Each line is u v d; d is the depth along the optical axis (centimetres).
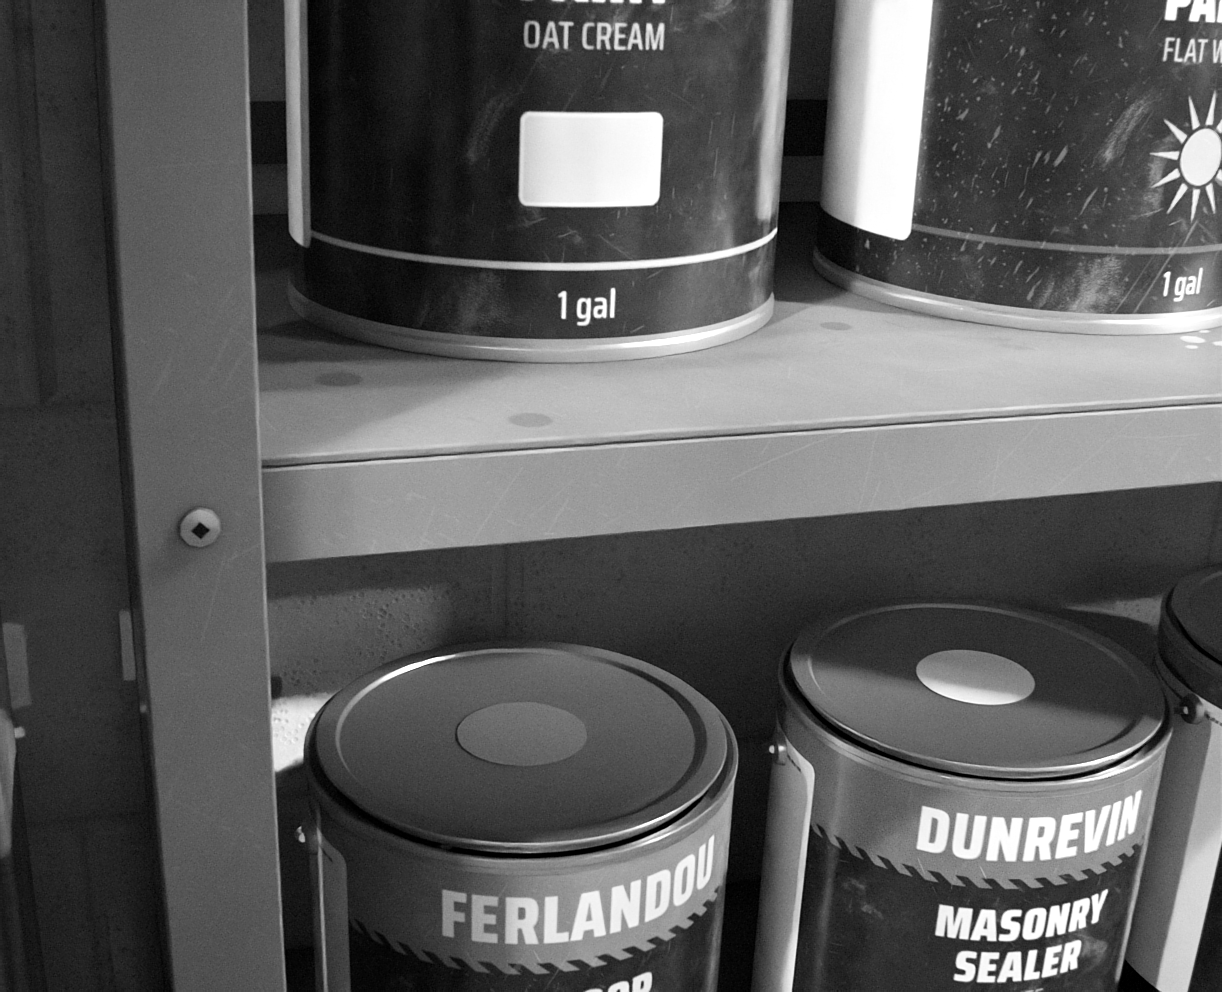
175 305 35.8
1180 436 46.3
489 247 45.2
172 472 37.1
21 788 71.0
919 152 52.2
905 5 51.4
